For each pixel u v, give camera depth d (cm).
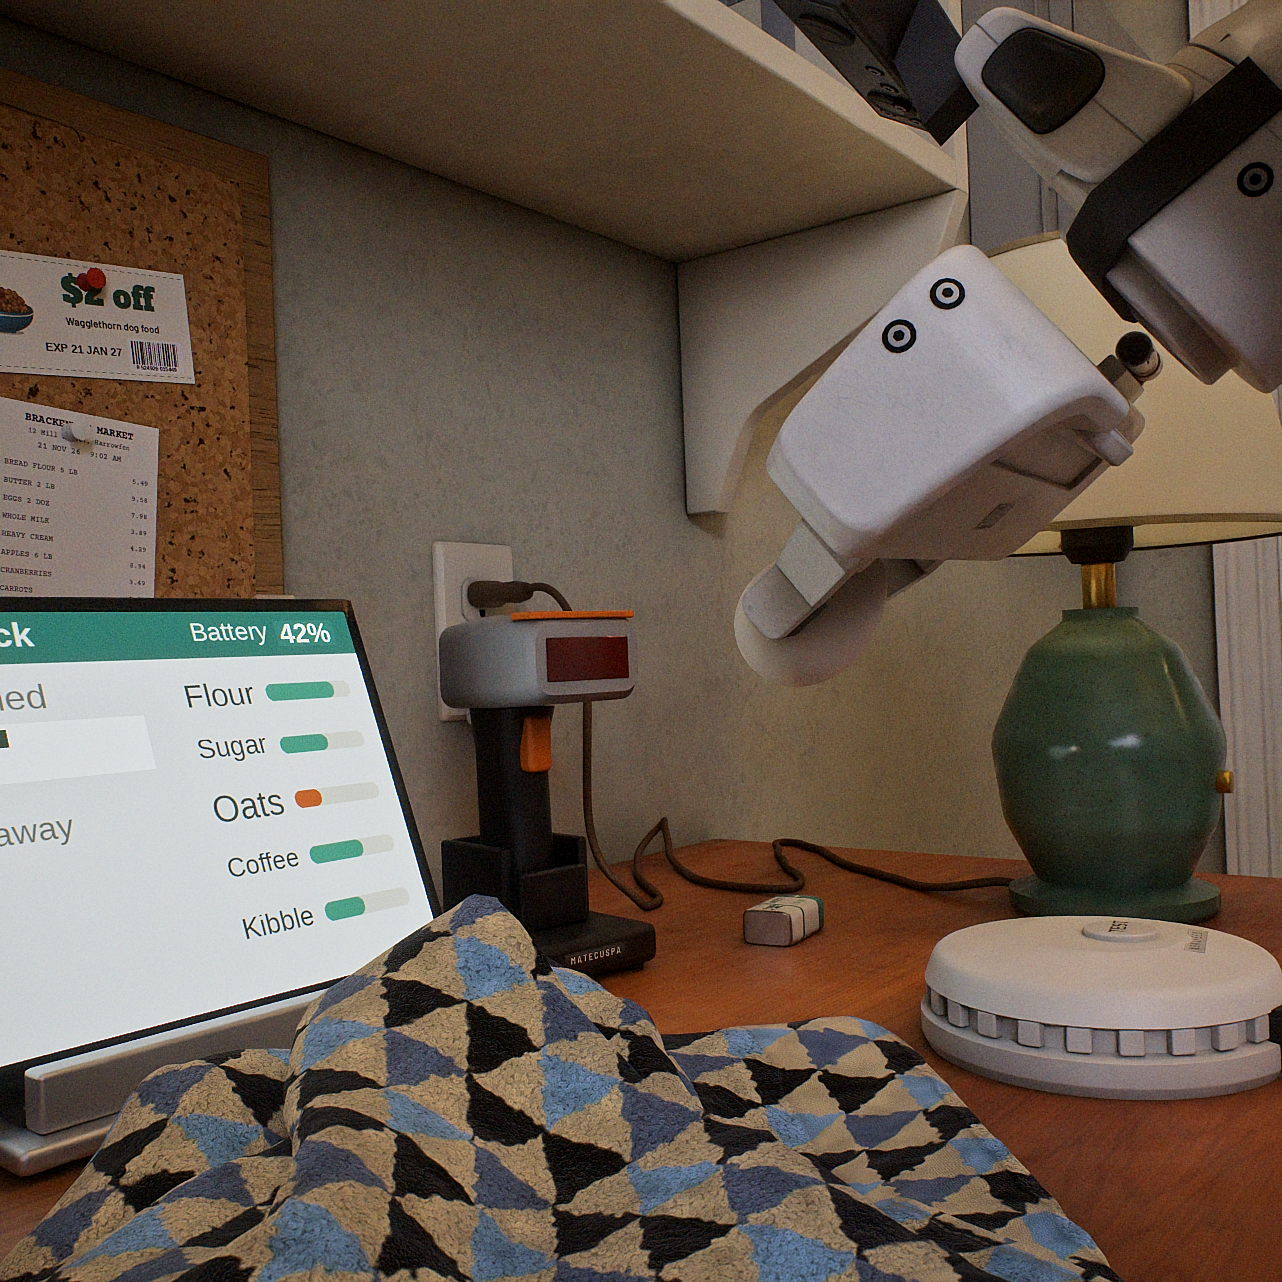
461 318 83.2
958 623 143.0
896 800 129.4
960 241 147.5
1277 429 65.0
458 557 81.4
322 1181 25.7
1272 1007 43.1
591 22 62.5
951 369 30.4
